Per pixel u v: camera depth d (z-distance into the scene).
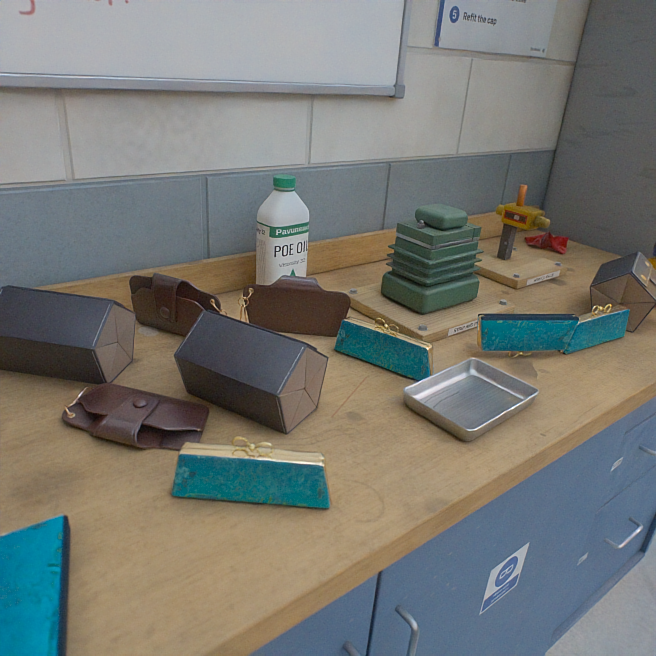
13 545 0.506
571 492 0.956
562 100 1.585
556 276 1.324
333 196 1.210
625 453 1.182
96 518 0.572
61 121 0.841
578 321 0.928
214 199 1.040
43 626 0.438
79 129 0.857
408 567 0.686
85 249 0.932
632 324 1.069
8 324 0.760
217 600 0.498
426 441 0.725
